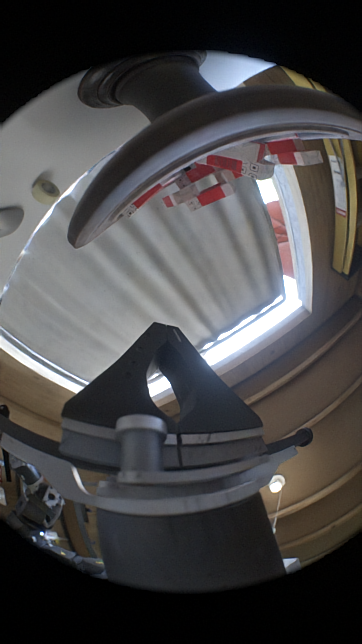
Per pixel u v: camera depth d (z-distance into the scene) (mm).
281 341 1076
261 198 382
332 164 261
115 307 537
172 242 452
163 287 549
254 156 61
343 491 296
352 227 412
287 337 1069
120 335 636
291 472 654
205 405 66
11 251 231
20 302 410
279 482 611
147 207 368
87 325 553
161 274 505
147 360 79
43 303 446
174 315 640
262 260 562
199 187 363
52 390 791
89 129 98
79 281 441
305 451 700
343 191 322
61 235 345
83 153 158
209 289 597
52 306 474
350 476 327
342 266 642
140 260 470
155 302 573
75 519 356
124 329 619
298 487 544
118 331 622
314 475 540
